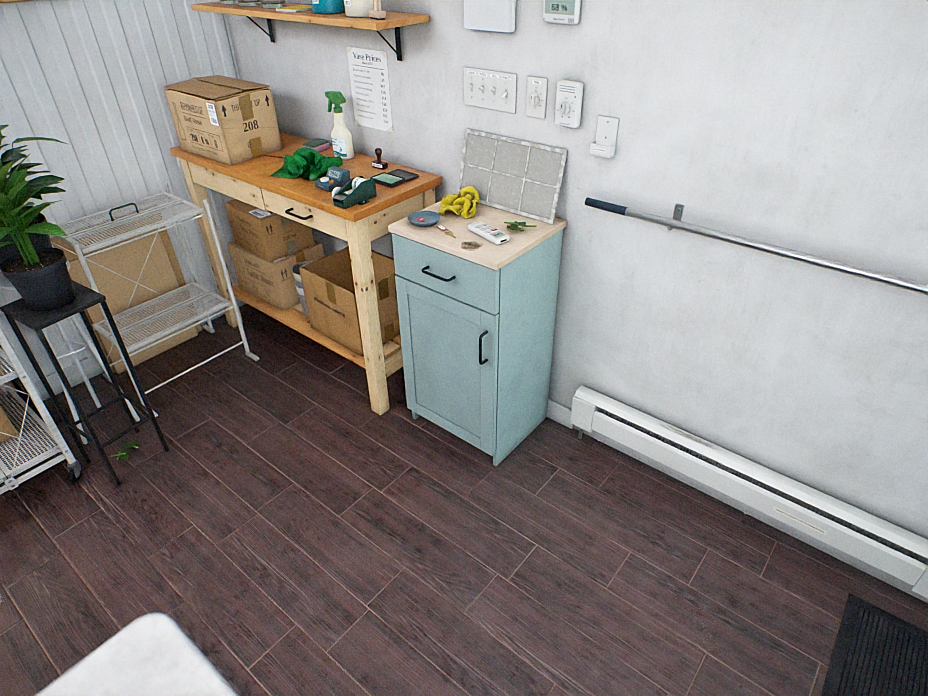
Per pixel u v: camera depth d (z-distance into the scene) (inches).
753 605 68.58
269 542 76.77
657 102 61.96
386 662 63.98
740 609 68.21
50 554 75.87
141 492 83.99
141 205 97.86
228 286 101.87
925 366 57.24
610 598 69.59
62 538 77.84
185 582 72.27
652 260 70.80
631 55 61.46
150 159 100.47
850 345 60.78
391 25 70.44
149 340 94.75
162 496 83.33
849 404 63.63
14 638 66.90
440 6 73.41
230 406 98.80
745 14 53.45
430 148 85.34
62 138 89.32
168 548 76.29
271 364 108.15
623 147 66.62
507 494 82.54
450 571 72.87
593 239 74.75
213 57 102.53
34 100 85.19
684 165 63.18
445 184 86.71
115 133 94.74
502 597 69.93
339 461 88.20
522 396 85.12
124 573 73.43
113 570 73.80
